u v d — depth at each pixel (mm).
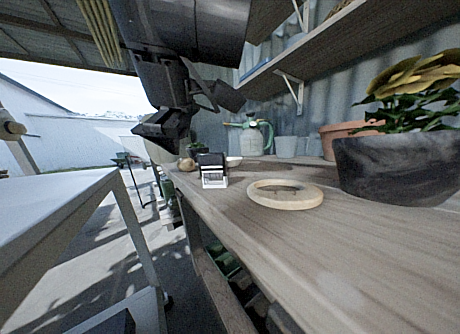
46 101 6520
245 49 703
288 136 630
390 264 55
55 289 632
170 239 944
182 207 539
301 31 477
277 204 106
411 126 95
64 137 5769
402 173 91
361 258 59
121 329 301
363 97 395
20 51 1380
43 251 81
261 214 101
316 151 545
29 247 72
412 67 94
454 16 262
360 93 395
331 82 443
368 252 62
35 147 5070
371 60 366
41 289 636
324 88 473
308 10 435
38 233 79
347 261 58
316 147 541
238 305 427
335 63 397
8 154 3968
